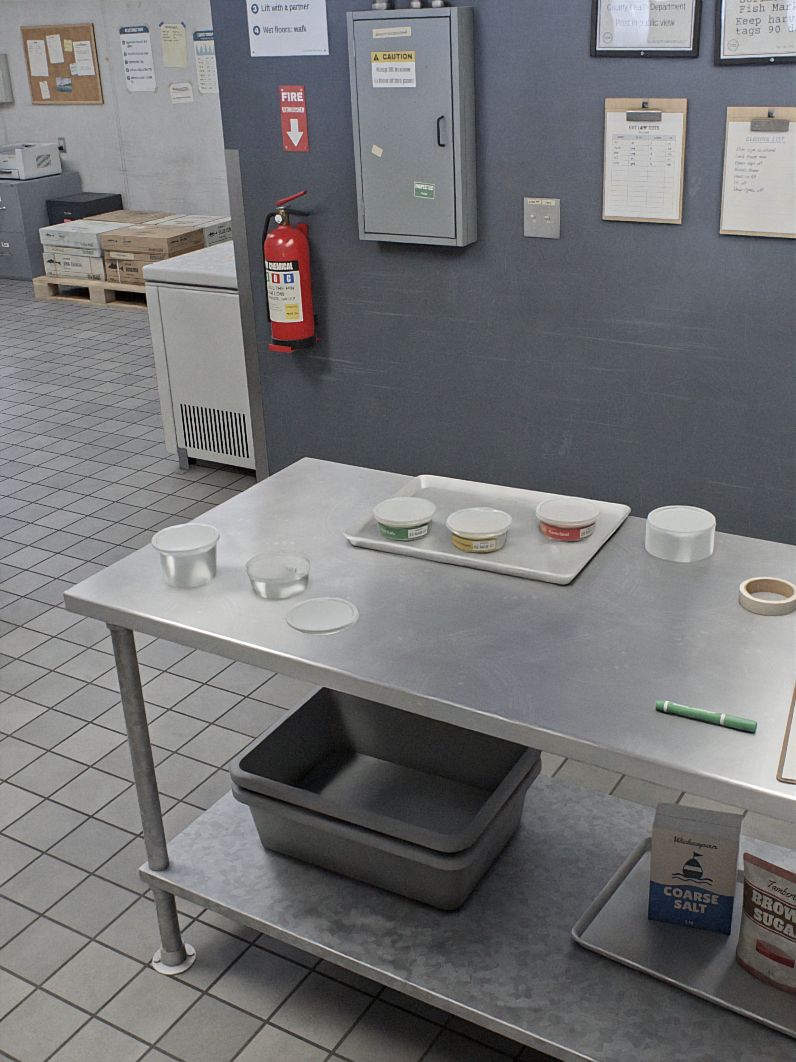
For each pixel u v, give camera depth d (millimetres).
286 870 2350
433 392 3929
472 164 3527
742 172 3139
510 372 3750
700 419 3477
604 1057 1903
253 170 3974
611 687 1736
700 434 3494
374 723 2574
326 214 3888
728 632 1867
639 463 3633
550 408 3723
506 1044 2245
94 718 3348
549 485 3829
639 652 1823
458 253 3689
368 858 2251
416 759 2542
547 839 2401
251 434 4840
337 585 2077
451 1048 2242
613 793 2933
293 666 1862
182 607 2027
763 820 2812
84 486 4989
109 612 2052
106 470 5151
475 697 1727
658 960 2084
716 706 1678
